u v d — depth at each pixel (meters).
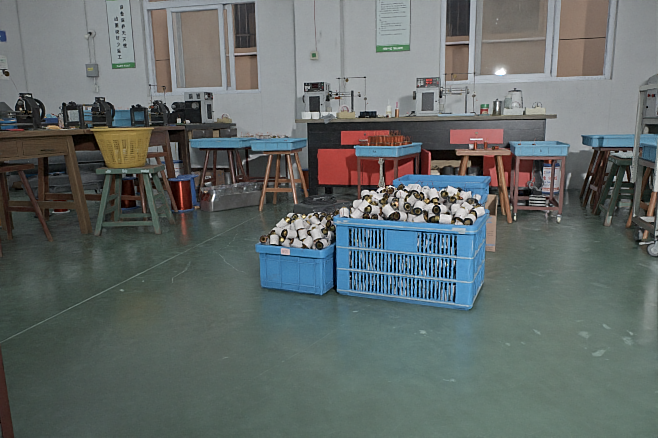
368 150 3.958
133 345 1.811
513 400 1.416
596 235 3.321
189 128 5.095
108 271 2.721
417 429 1.292
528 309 2.077
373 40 5.619
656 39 4.989
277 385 1.519
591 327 1.890
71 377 1.591
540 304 2.129
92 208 4.751
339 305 2.161
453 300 2.128
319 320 2.004
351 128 4.603
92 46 6.438
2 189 3.370
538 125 4.231
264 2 5.824
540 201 4.183
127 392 1.496
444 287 2.093
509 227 3.608
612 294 2.231
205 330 1.929
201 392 1.488
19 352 1.772
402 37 5.535
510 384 1.500
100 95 6.541
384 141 3.968
